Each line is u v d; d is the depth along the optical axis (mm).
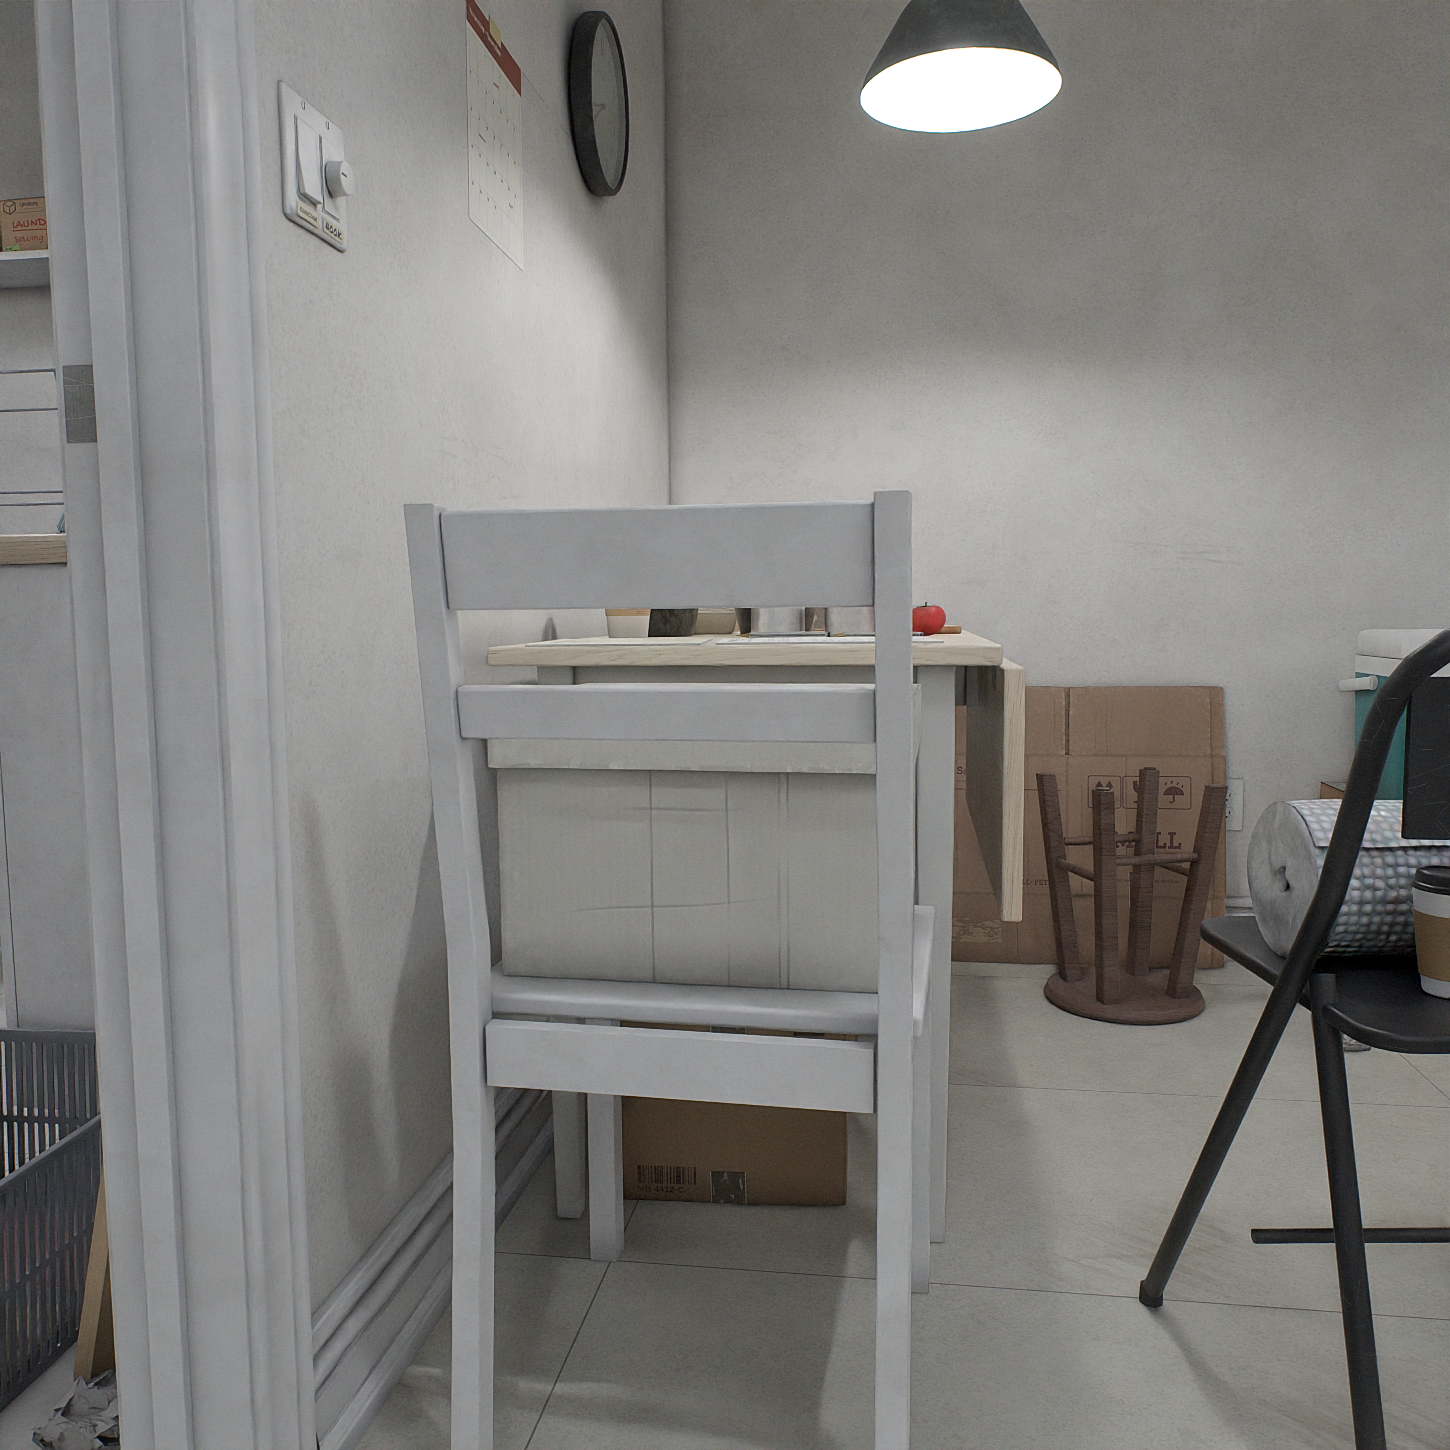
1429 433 2562
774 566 929
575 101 1935
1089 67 2591
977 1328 1336
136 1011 989
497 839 1632
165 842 983
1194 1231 1539
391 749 1295
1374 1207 1596
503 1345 1313
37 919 1655
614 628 1839
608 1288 1422
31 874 1650
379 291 1260
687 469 2798
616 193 2125
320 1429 1112
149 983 985
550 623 1870
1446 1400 1209
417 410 1359
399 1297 1284
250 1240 1012
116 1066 1009
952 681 1438
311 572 1119
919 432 2714
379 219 1259
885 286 2695
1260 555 2634
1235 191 2572
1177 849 2654
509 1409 1208
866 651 1417
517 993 1093
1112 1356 1284
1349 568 2610
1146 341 2627
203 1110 1001
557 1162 1576
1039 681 2728
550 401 1864
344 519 1184
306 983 1113
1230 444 2622
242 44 972
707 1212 1599
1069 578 2697
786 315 2732
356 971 1215
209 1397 1026
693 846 1098
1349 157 2534
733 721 966
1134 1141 1799
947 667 1437
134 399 946
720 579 940
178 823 979
